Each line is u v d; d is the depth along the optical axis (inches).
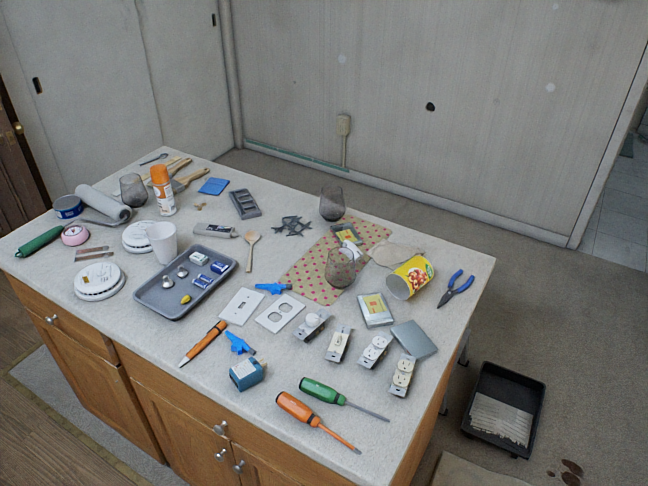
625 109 87.81
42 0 80.41
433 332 43.83
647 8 77.22
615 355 85.76
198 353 41.66
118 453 70.53
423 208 122.11
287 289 48.04
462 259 51.91
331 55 114.22
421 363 41.10
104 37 93.70
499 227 116.17
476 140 107.26
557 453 71.15
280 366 40.73
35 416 74.86
